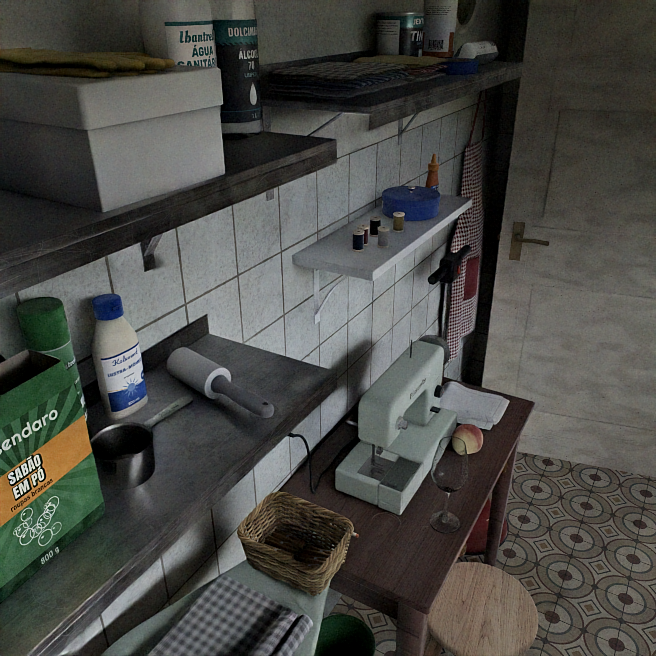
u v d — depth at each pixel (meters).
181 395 0.993
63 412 0.670
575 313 2.479
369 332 1.849
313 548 1.224
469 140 2.146
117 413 0.929
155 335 1.058
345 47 1.373
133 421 0.933
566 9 2.043
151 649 1.054
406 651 1.392
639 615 2.097
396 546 1.405
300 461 1.649
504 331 2.606
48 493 0.675
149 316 1.035
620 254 2.324
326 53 1.314
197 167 0.662
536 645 2.002
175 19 0.710
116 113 0.556
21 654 0.600
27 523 0.658
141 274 0.997
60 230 0.531
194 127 0.644
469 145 2.160
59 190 0.596
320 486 1.580
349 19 1.361
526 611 1.592
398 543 1.413
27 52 0.691
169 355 1.096
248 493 1.451
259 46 1.122
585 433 2.699
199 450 0.871
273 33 1.147
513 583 1.668
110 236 0.569
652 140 2.128
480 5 2.024
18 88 0.562
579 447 2.738
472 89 1.314
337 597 2.138
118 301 0.871
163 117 0.607
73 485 0.705
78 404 0.687
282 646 1.028
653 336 2.423
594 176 2.235
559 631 2.045
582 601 2.147
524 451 2.836
